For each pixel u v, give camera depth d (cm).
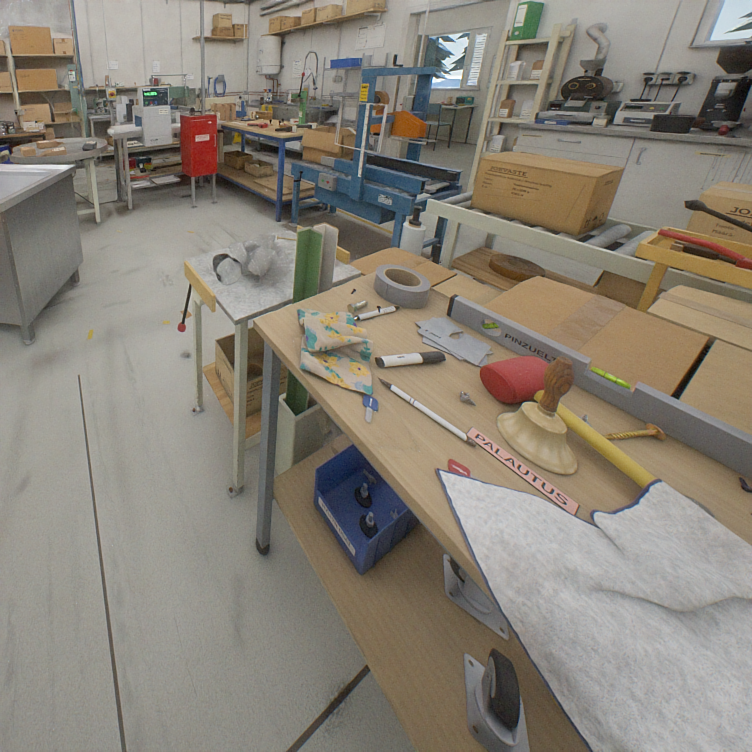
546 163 150.4
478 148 314.6
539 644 30.9
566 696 29.3
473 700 56.5
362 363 60.4
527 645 31.6
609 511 39.5
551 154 247.9
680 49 224.1
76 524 99.0
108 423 128.1
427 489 42.5
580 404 52.4
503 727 53.5
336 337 62.4
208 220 310.9
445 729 54.3
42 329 179.1
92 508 102.6
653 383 64.1
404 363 60.1
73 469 113.2
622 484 42.2
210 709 69.1
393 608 66.7
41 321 185.3
